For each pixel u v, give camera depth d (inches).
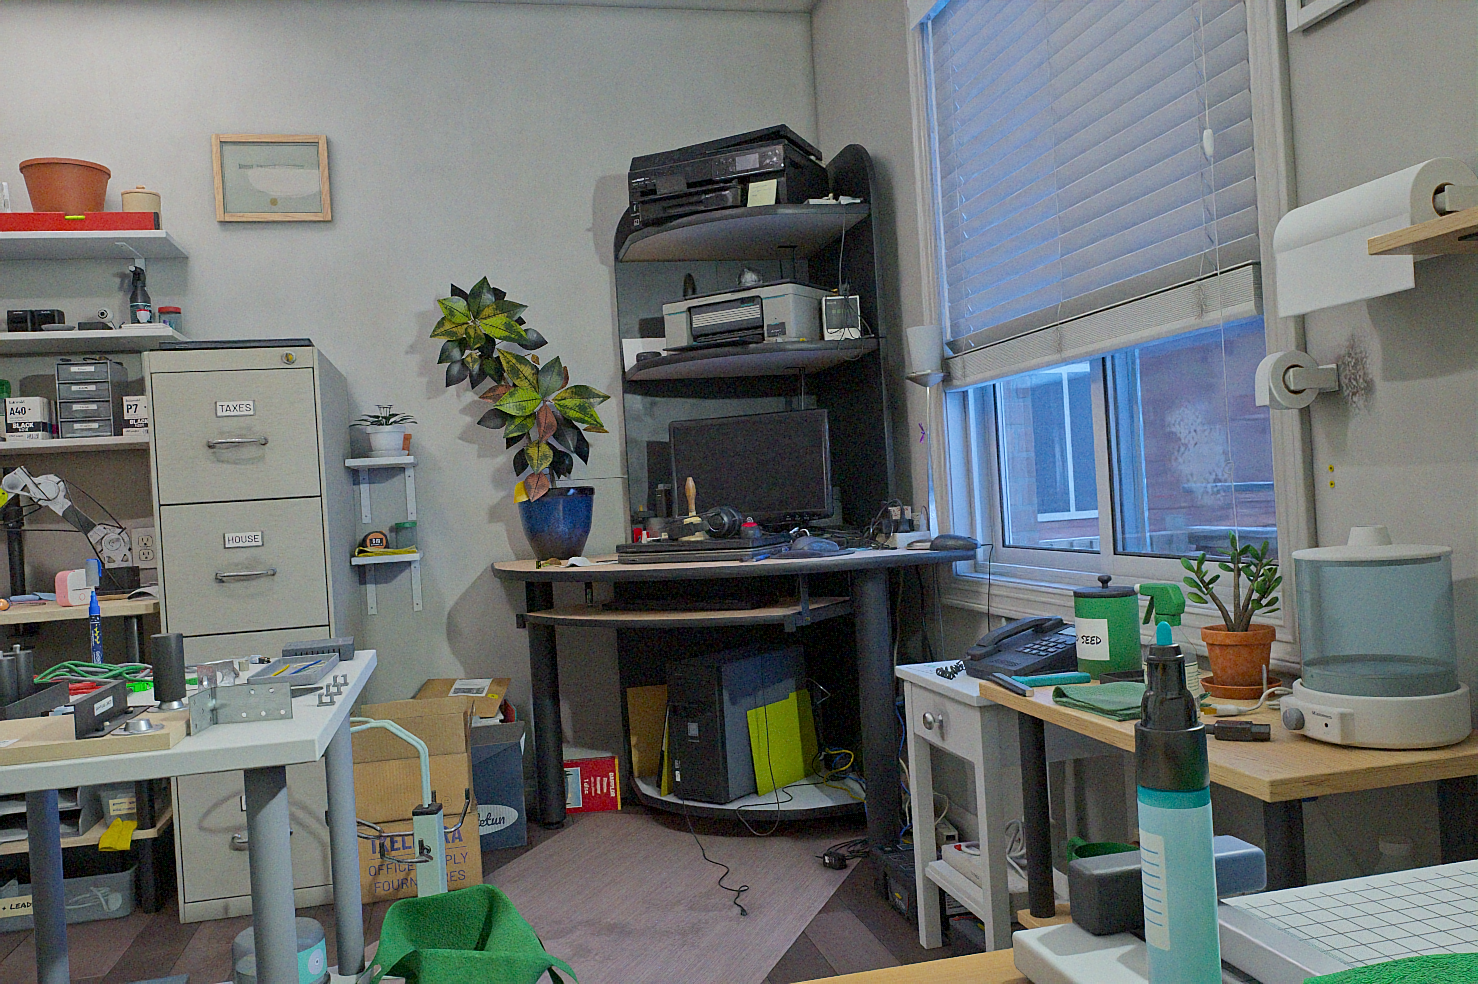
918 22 112.11
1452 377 55.95
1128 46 81.77
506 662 140.23
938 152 111.15
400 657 137.50
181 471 107.24
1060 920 72.97
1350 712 52.25
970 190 107.48
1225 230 72.37
